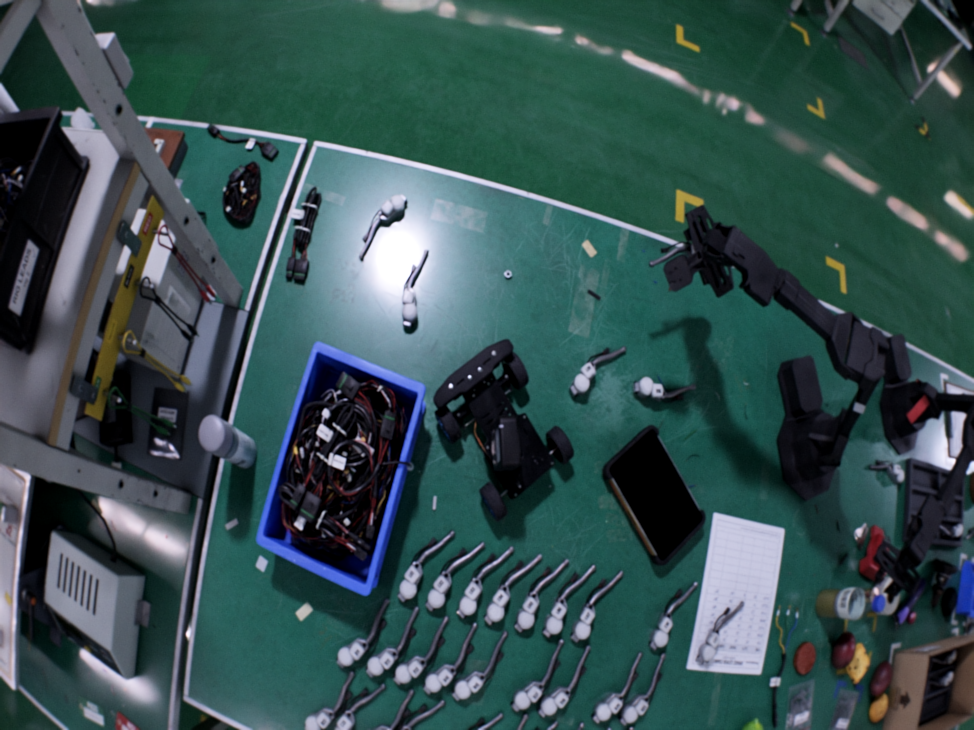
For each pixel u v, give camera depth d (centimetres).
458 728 92.3
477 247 118.3
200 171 116.1
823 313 82.0
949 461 120.2
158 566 92.3
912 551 81.9
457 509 103.7
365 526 90.7
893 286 232.1
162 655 87.2
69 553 78.2
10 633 66.7
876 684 95.9
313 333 109.3
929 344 227.0
